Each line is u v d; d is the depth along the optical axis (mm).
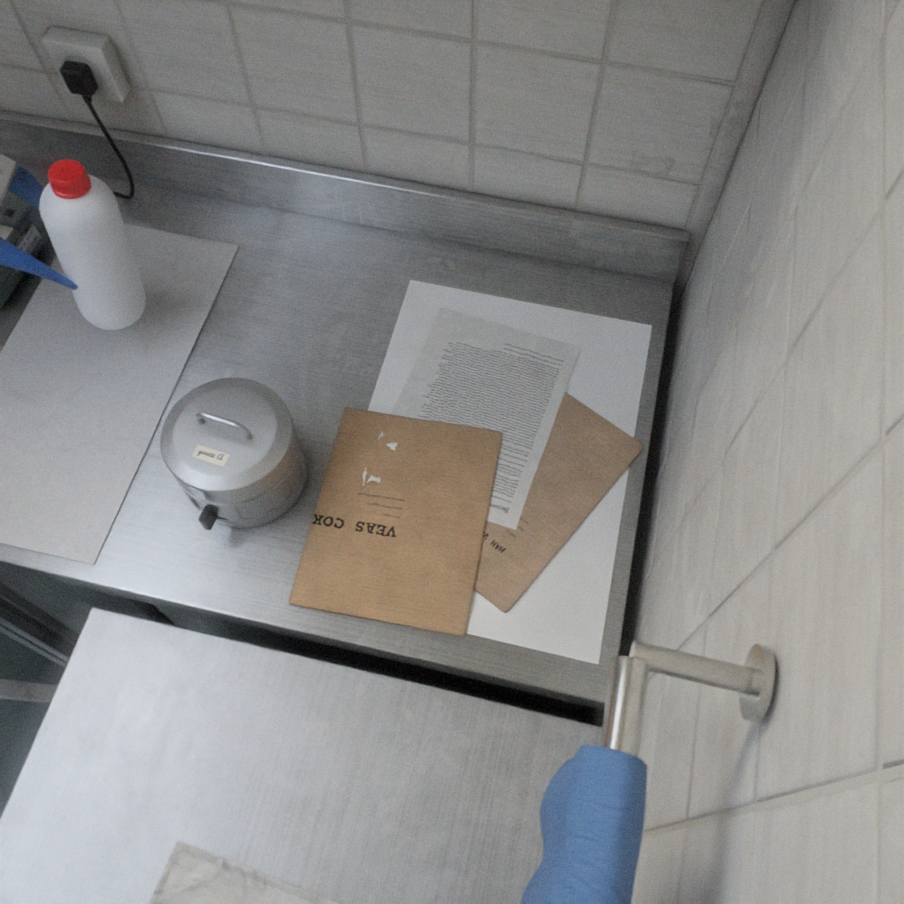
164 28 1061
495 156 1124
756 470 615
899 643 334
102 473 1081
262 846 890
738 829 484
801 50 768
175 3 1024
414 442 1100
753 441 642
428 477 1075
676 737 691
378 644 987
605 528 1053
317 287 1221
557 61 976
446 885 875
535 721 949
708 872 524
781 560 511
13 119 1246
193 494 984
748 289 783
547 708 1203
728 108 981
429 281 1228
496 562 1028
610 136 1053
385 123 1118
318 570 1022
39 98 1222
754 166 897
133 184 1254
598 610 1006
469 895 871
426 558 1027
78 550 1034
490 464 1084
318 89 1093
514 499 1066
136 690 962
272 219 1278
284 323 1192
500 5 930
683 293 1261
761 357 674
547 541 1041
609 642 990
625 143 1057
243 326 1189
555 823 521
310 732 942
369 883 875
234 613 1003
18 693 1700
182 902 864
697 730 627
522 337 1182
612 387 1147
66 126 1239
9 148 1303
